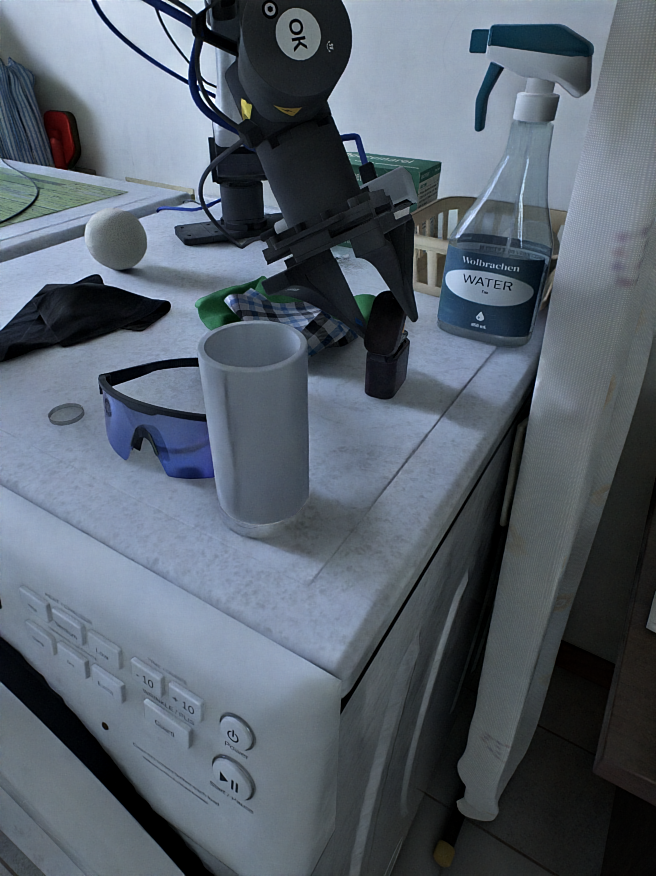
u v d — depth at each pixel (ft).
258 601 1.046
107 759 1.395
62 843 1.246
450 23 2.639
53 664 1.279
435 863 3.352
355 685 1.097
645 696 1.635
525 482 1.629
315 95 0.980
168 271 2.380
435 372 1.721
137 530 1.187
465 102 2.773
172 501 1.254
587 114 2.541
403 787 2.321
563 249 1.275
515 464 1.747
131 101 3.829
